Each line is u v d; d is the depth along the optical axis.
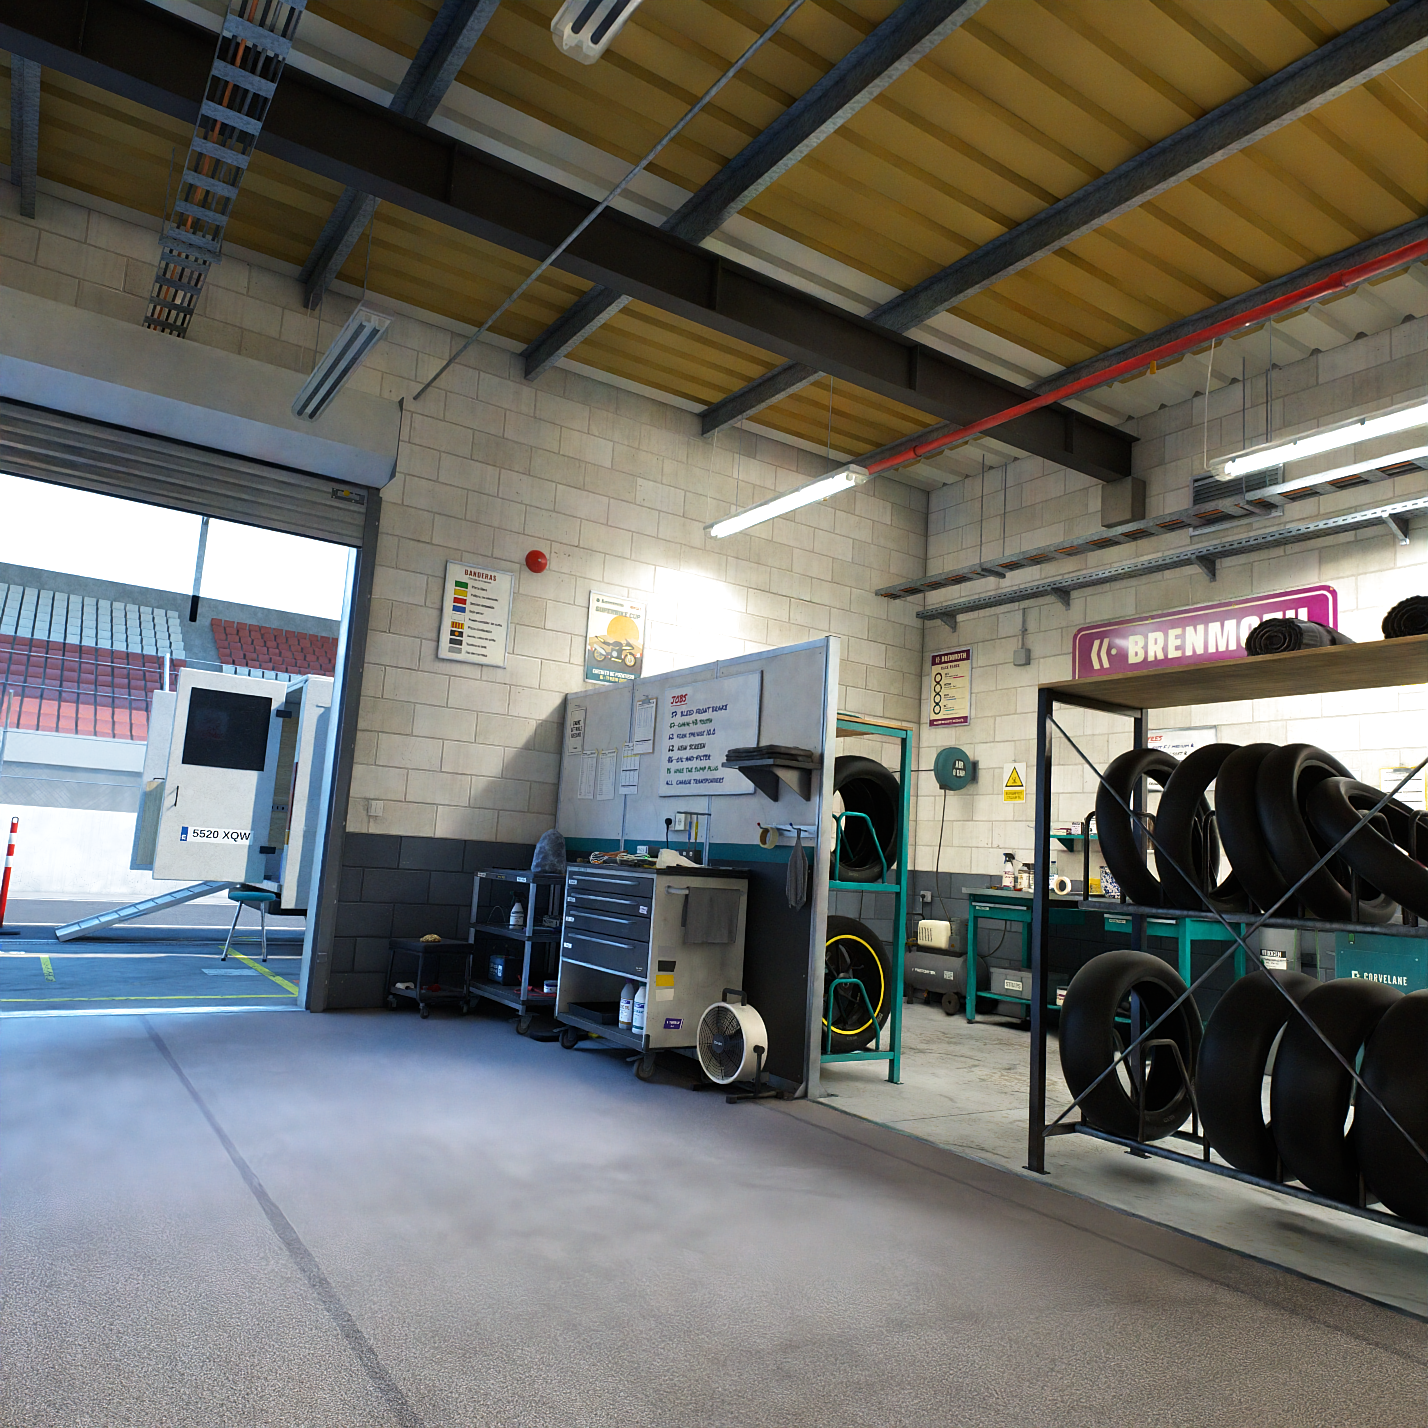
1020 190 5.018
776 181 5.124
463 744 6.567
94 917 9.160
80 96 4.852
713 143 4.827
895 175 4.967
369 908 6.177
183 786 8.136
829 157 4.871
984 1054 5.901
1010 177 4.953
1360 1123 2.813
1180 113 4.462
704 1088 4.544
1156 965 3.718
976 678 8.277
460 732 6.562
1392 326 5.995
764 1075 4.503
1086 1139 4.085
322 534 6.054
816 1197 3.144
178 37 4.126
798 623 8.111
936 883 7.943
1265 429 6.549
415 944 5.926
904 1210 3.078
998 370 6.792
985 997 7.197
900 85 4.401
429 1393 1.888
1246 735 6.399
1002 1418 1.931
